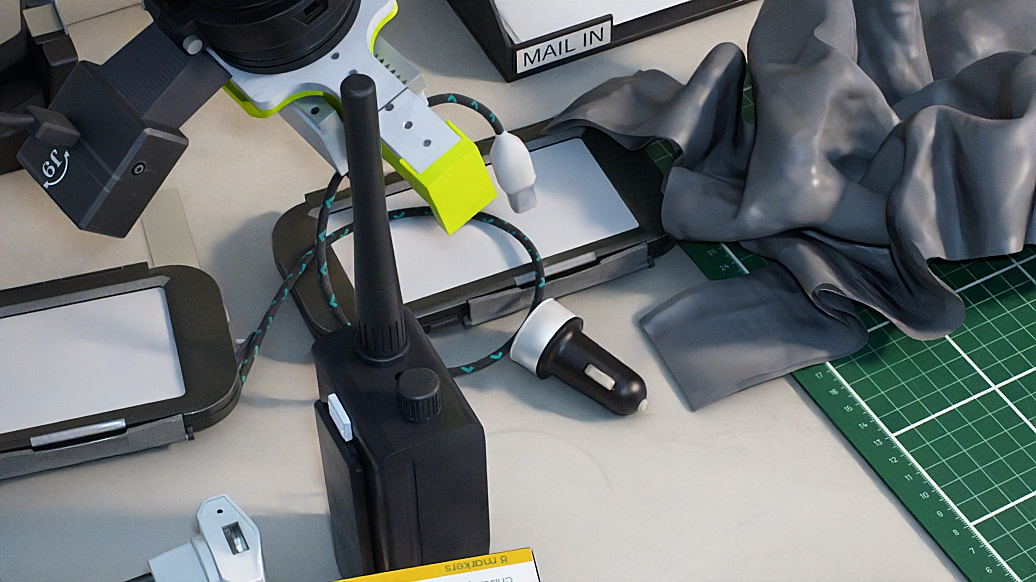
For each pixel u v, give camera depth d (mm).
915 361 872
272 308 877
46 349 866
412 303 877
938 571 804
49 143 707
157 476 842
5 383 854
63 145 710
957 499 823
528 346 855
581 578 804
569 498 830
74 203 711
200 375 850
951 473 832
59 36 942
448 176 696
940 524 815
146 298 884
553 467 841
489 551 814
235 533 747
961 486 827
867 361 872
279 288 910
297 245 900
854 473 836
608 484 835
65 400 847
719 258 914
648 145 963
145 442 839
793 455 843
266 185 953
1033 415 851
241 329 894
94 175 708
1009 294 896
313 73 722
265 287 911
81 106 715
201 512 745
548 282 883
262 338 874
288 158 965
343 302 876
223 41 701
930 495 825
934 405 856
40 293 883
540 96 991
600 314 896
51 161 719
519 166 877
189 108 719
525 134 944
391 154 711
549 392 867
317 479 839
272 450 849
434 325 878
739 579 803
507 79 995
